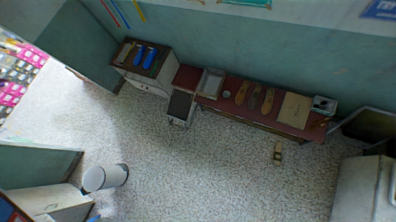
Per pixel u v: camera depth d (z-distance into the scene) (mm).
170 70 1905
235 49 1378
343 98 1403
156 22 1470
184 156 1979
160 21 1434
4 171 1529
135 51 1838
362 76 1111
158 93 2158
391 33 804
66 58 1697
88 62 1923
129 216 1883
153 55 1725
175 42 1645
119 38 2075
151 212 1849
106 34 2016
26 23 1344
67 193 1852
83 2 1645
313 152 1718
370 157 1267
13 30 1290
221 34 1280
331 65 1130
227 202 1729
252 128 1924
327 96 1466
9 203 1373
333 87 1326
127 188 1993
